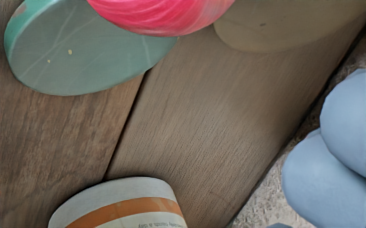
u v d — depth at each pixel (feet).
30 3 1.303
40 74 1.434
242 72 1.689
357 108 0.237
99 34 1.380
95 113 1.673
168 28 1.058
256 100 1.806
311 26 1.527
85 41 1.387
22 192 1.881
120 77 1.506
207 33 1.535
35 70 1.420
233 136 1.925
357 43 1.734
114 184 1.913
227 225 2.411
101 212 1.887
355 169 0.246
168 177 2.020
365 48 1.702
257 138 1.968
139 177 1.939
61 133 1.704
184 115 1.778
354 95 0.239
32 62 1.398
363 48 1.708
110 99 1.642
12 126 1.632
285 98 1.833
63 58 1.412
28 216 1.996
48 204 1.969
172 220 1.912
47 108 1.610
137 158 1.891
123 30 1.388
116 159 1.872
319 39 1.656
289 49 1.659
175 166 1.978
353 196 0.268
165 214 1.907
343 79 1.794
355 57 1.740
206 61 1.617
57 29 1.339
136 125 1.761
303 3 1.455
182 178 2.046
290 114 1.907
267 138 1.982
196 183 2.093
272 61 1.682
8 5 1.319
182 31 1.069
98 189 1.912
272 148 2.038
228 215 2.338
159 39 1.437
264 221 2.230
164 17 1.036
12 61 1.377
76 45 1.390
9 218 1.978
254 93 1.777
